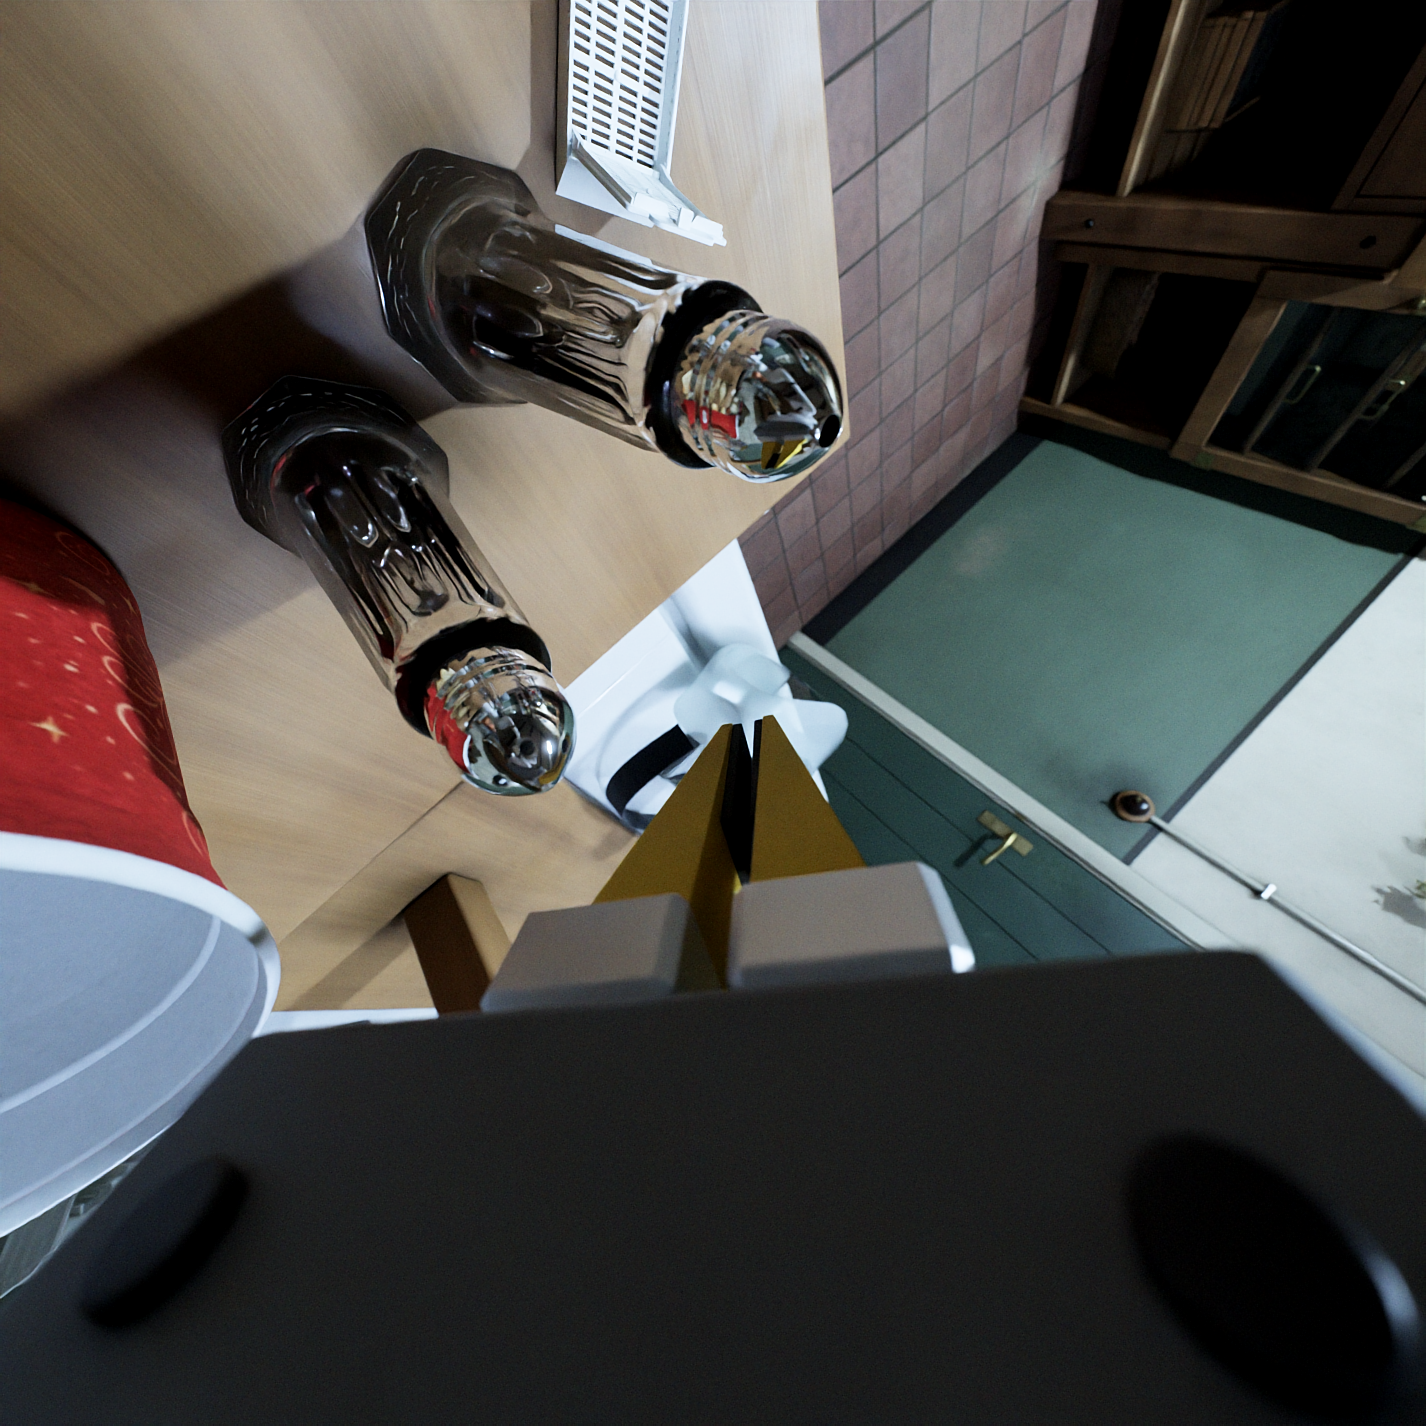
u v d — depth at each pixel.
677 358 0.067
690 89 0.128
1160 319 1.792
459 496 0.151
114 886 0.091
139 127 0.086
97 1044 0.078
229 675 0.142
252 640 0.140
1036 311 1.760
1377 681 1.382
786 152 0.150
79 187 0.086
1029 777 1.540
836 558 1.905
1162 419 1.809
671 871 0.060
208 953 0.078
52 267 0.088
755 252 0.162
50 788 0.054
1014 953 1.358
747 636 0.347
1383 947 1.153
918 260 1.314
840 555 1.910
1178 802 1.395
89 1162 0.072
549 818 0.300
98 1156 0.072
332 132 0.098
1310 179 1.396
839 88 0.959
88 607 0.088
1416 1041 1.077
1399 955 1.140
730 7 0.123
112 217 0.089
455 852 0.267
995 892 1.435
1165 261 1.442
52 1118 0.073
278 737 0.160
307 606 0.143
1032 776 1.539
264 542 0.129
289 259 0.104
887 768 1.688
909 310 1.397
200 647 0.134
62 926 0.087
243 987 0.074
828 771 1.746
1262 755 1.386
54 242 0.087
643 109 0.124
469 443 0.144
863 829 1.623
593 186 0.124
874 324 1.351
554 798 0.292
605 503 0.182
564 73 0.110
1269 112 1.392
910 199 1.193
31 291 0.089
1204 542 1.702
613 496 0.182
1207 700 1.487
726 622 0.323
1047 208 1.479
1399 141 1.003
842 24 0.901
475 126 0.109
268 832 0.177
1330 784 1.314
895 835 1.586
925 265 1.338
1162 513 1.795
